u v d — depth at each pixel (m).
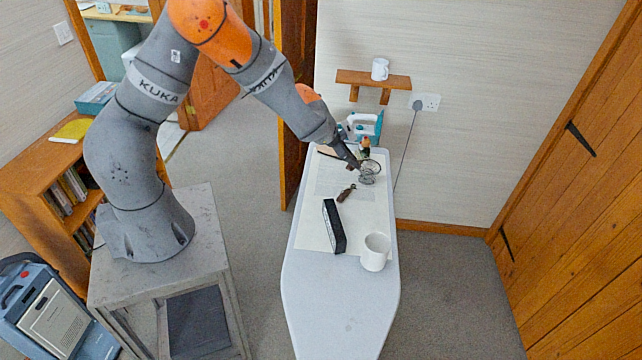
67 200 1.460
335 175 1.383
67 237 1.365
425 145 1.865
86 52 1.652
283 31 1.569
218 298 1.607
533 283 1.731
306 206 1.241
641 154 1.179
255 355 1.655
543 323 1.613
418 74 1.594
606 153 1.342
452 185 2.043
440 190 2.081
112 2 3.425
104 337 1.594
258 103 3.523
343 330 0.903
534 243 1.763
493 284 2.042
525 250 1.837
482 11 1.381
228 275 1.057
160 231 0.991
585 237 1.408
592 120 1.440
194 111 2.924
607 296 1.259
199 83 2.897
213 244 1.091
